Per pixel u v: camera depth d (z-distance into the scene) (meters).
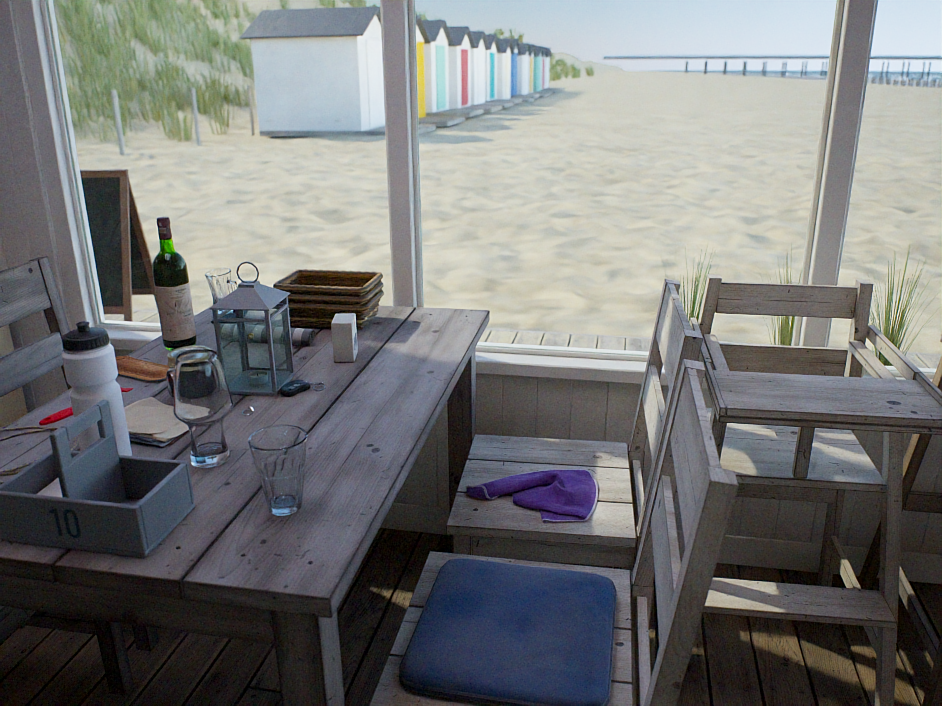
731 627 1.989
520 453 1.921
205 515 1.102
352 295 1.838
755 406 1.403
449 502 2.141
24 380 1.989
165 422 1.365
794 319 2.266
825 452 1.694
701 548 0.951
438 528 2.399
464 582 1.392
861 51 1.761
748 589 1.632
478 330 1.878
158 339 1.834
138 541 0.995
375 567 2.250
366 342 1.801
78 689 1.798
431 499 2.376
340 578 0.963
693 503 1.011
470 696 1.153
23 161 2.264
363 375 1.604
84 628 1.740
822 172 1.896
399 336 1.837
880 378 1.525
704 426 1.062
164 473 1.103
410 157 2.064
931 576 2.134
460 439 2.068
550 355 2.196
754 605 1.583
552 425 2.213
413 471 2.355
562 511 1.645
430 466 2.338
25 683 1.814
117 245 4.044
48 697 1.773
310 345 1.773
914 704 1.732
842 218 1.890
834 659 1.874
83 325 1.165
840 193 1.872
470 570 1.424
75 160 2.329
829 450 1.702
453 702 1.161
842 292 1.756
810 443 1.560
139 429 1.337
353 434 1.345
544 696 1.135
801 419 1.345
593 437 2.201
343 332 1.652
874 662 1.861
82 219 2.363
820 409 1.388
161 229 1.678
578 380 2.152
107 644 1.731
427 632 1.267
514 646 1.236
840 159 1.847
